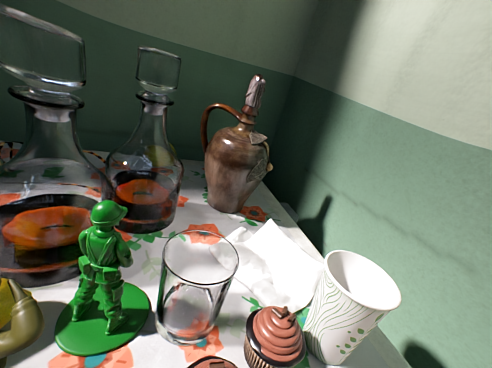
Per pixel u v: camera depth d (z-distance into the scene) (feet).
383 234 1.647
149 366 0.913
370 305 0.889
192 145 2.547
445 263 1.363
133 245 1.334
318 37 2.290
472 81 1.333
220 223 1.671
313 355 1.095
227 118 2.536
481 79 1.311
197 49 2.170
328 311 0.990
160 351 0.956
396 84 1.636
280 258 1.404
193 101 2.354
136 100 2.198
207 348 1.004
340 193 1.962
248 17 2.188
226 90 2.406
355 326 0.954
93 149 2.269
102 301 1.042
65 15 1.845
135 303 1.066
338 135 2.014
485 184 1.257
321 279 1.038
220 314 1.135
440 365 1.404
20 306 0.532
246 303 1.216
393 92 1.649
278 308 0.992
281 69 2.489
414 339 1.485
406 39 1.614
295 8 2.281
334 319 0.979
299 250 1.392
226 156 1.553
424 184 1.458
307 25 2.381
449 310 1.355
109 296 0.890
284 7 2.247
